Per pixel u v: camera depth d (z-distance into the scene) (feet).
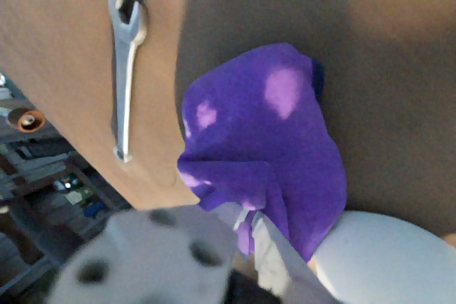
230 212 0.210
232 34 0.213
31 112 0.306
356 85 0.179
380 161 0.205
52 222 4.917
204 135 0.243
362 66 0.168
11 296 3.545
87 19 0.327
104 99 0.458
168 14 0.240
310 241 0.232
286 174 0.261
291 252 0.171
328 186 0.214
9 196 3.485
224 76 0.181
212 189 0.355
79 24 0.347
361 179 0.229
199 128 0.228
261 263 0.185
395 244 0.176
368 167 0.216
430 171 0.183
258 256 0.194
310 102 0.173
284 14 0.177
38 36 0.463
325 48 0.175
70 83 0.513
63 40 0.409
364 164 0.217
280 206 0.260
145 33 0.270
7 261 3.874
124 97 0.370
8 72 0.817
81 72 0.446
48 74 0.565
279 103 0.175
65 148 4.184
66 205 5.464
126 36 0.274
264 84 0.167
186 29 0.240
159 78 0.316
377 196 0.230
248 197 0.221
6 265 3.805
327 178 0.213
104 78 0.406
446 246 0.170
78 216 5.490
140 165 0.566
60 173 5.501
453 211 0.190
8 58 0.705
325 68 0.185
